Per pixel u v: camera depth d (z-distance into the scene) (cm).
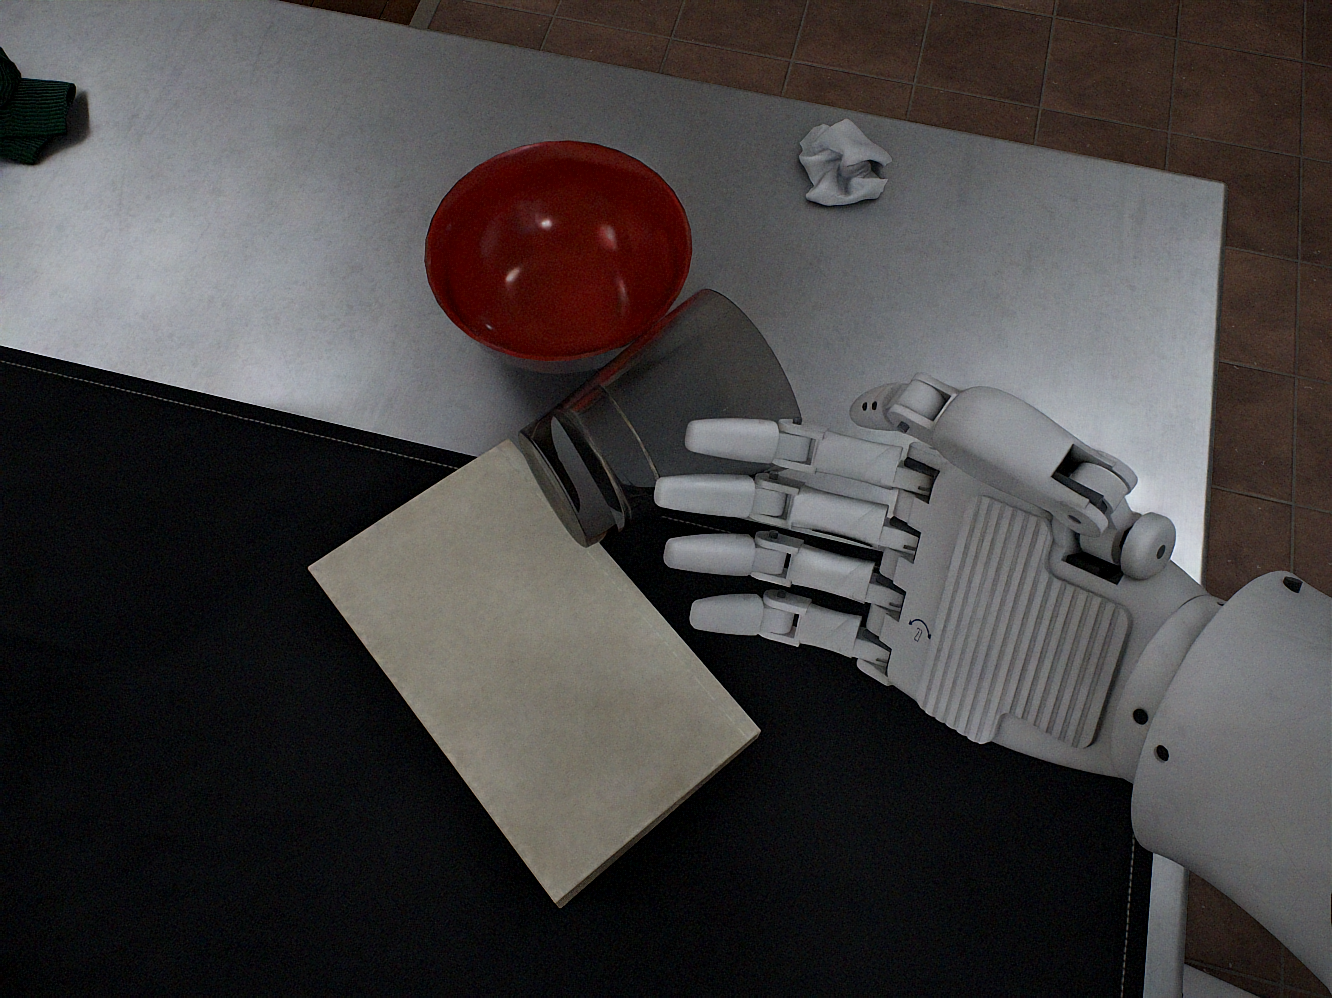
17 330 53.9
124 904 43.0
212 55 61.2
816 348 53.3
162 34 61.8
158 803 44.6
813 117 59.2
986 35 175.3
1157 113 168.7
